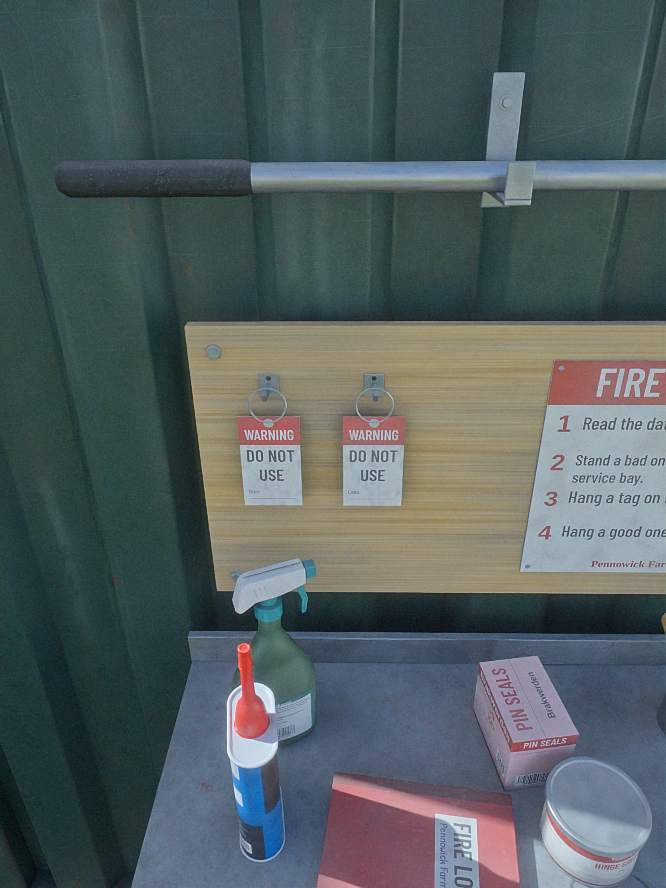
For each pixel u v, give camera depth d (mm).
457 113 703
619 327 706
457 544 850
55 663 1096
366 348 723
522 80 608
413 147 720
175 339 825
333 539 850
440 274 787
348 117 667
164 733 1137
